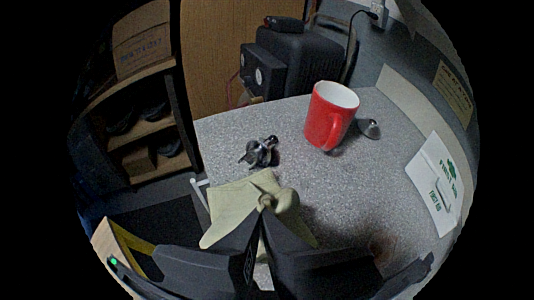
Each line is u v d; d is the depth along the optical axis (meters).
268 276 0.165
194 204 1.092
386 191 0.258
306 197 0.245
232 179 0.252
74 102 0.331
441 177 0.195
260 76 0.499
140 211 0.944
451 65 0.179
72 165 0.422
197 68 0.675
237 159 0.276
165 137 1.148
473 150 0.154
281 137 0.316
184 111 1.476
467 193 0.169
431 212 0.215
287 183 0.257
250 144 0.267
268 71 0.452
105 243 0.114
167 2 0.369
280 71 0.460
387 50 0.424
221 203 0.218
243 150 0.288
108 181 0.761
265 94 0.514
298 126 0.339
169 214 0.998
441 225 0.173
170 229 0.927
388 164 0.300
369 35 0.460
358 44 0.529
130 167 0.909
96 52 0.423
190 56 0.613
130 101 0.973
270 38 0.490
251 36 0.678
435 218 0.199
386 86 0.490
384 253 0.181
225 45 0.658
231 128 0.318
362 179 0.272
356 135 0.343
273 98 0.524
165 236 0.883
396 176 0.281
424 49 0.273
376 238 0.200
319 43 0.434
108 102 0.770
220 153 0.279
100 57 0.528
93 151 0.550
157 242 0.832
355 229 0.213
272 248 0.074
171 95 0.725
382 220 0.221
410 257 0.163
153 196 1.058
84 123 0.402
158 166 1.086
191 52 0.601
